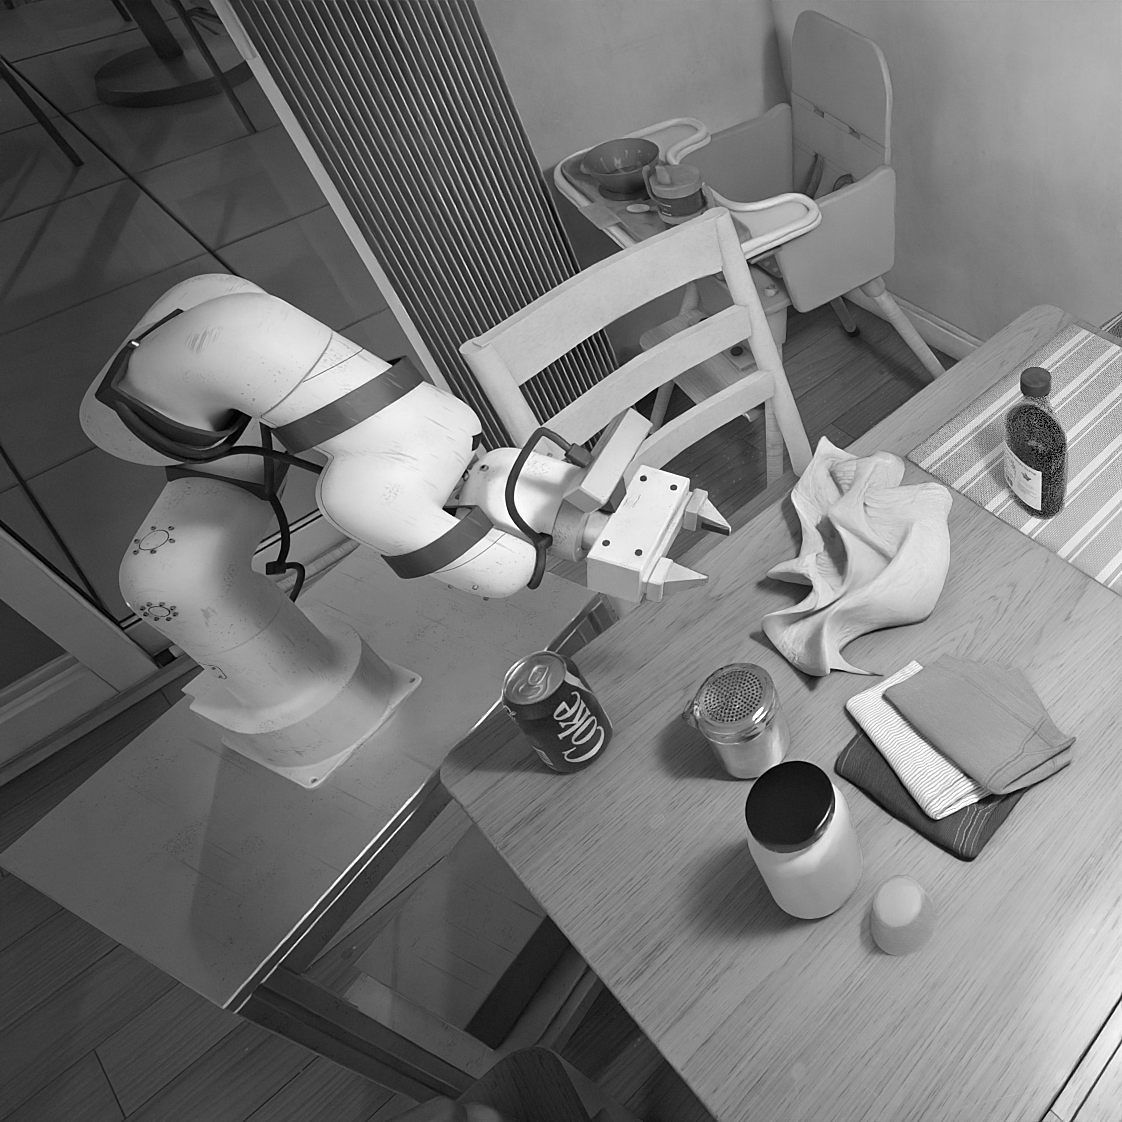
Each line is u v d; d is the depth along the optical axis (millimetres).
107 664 1697
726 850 826
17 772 1644
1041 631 985
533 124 1845
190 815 896
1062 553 1054
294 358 664
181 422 668
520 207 1775
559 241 1862
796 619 973
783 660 961
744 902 796
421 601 1069
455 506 783
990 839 833
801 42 1789
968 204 2088
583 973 1300
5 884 1517
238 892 847
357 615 1056
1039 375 985
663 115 2057
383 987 1283
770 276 1788
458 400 766
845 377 2387
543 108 1847
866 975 757
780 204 1620
